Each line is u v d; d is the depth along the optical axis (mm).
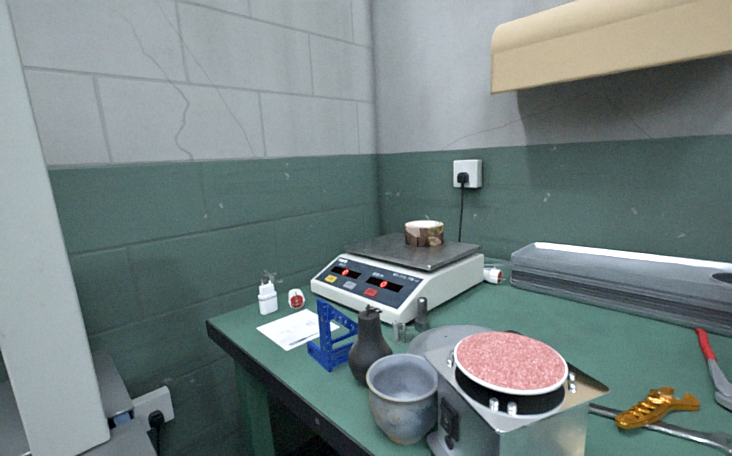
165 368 968
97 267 836
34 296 437
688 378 510
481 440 313
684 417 438
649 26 652
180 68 909
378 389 457
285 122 1136
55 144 760
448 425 357
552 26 765
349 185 1358
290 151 1161
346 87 1292
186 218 961
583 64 735
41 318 444
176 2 886
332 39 1225
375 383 448
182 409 1013
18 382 436
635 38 669
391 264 835
